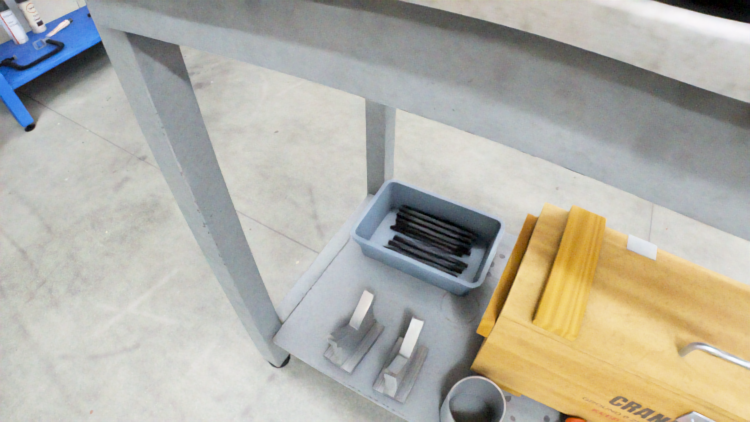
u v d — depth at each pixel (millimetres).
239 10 204
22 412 787
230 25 216
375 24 170
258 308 676
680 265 556
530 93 154
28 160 1383
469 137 1393
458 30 152
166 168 436
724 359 425
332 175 1280
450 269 848
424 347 744
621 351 474
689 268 551
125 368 868
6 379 836
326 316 791
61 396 815
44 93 1713
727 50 85
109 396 821
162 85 356
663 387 450
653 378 448
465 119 179
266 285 1023
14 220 1179
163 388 840
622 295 529
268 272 1049
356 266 867
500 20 113
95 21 289
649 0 90
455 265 861
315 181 1264
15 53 1587
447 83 172
